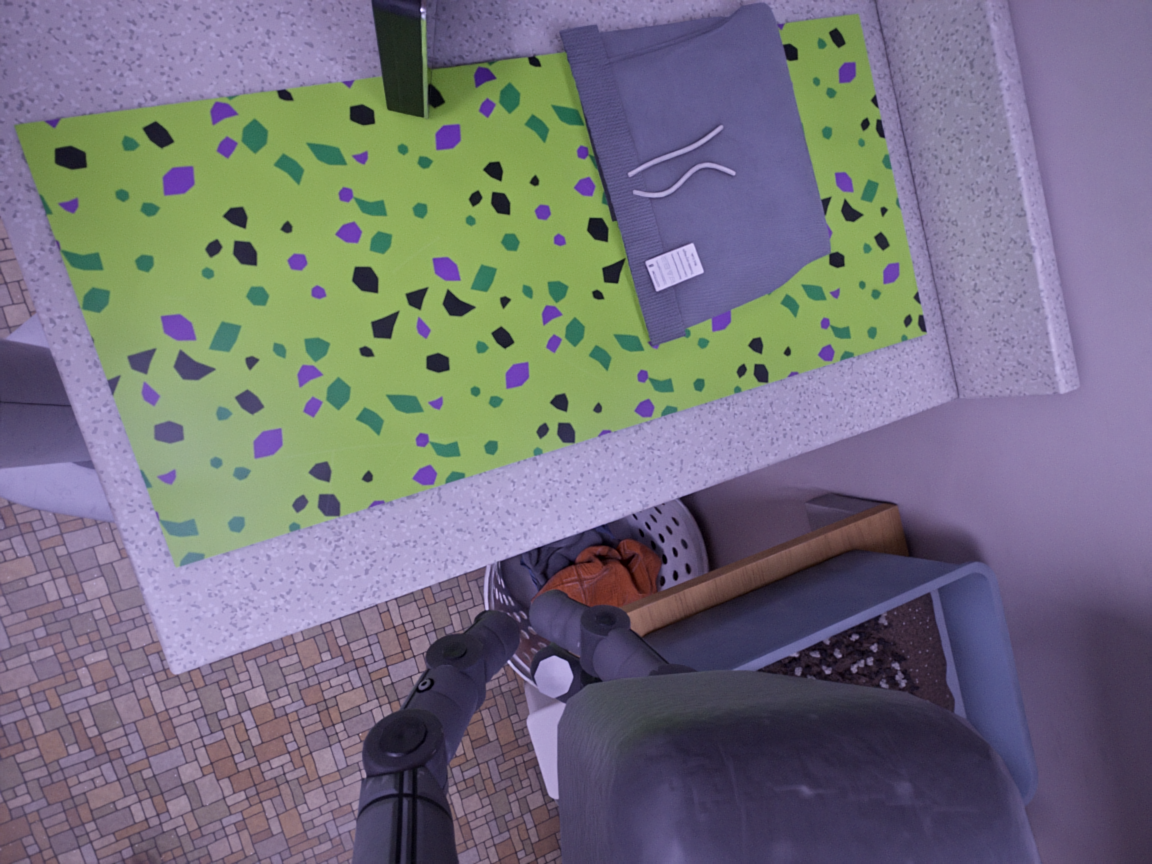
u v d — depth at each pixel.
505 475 0.367
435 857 0.073
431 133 0.346
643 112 0.371
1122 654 0.420
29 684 1.018
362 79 0.335
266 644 1.116
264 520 0.328
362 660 1.164
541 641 1.141
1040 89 0.366
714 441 0.405
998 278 0.402
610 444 0.385
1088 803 0.483
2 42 0.293
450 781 1.217
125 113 0.305
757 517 0.882
